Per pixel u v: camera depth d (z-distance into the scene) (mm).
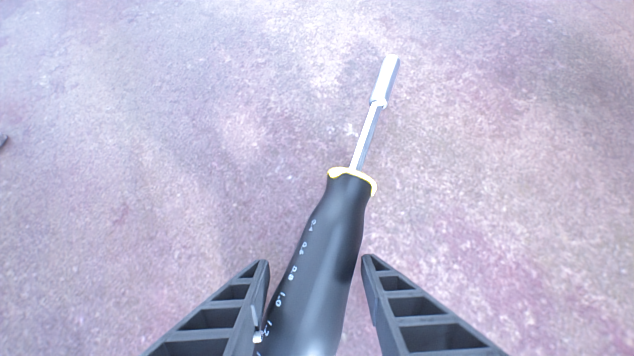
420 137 129
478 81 140
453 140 128
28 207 127
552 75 139
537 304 100
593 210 112
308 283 80
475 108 134
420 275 106
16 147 141
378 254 110
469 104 135
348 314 102
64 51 167
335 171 101
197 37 165
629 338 94
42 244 120
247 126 138
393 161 125
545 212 112
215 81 151
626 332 95
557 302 100
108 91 153
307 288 80
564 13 155
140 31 170
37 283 114
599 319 97
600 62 140
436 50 150
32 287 113
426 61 147
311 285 80
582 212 112
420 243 111
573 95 133
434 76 143
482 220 113
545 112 131
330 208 93
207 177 128
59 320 107
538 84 137
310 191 122
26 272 116
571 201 114
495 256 107
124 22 175
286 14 168
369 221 115
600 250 106
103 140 140
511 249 108
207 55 159
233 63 155
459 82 141
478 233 111
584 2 157
